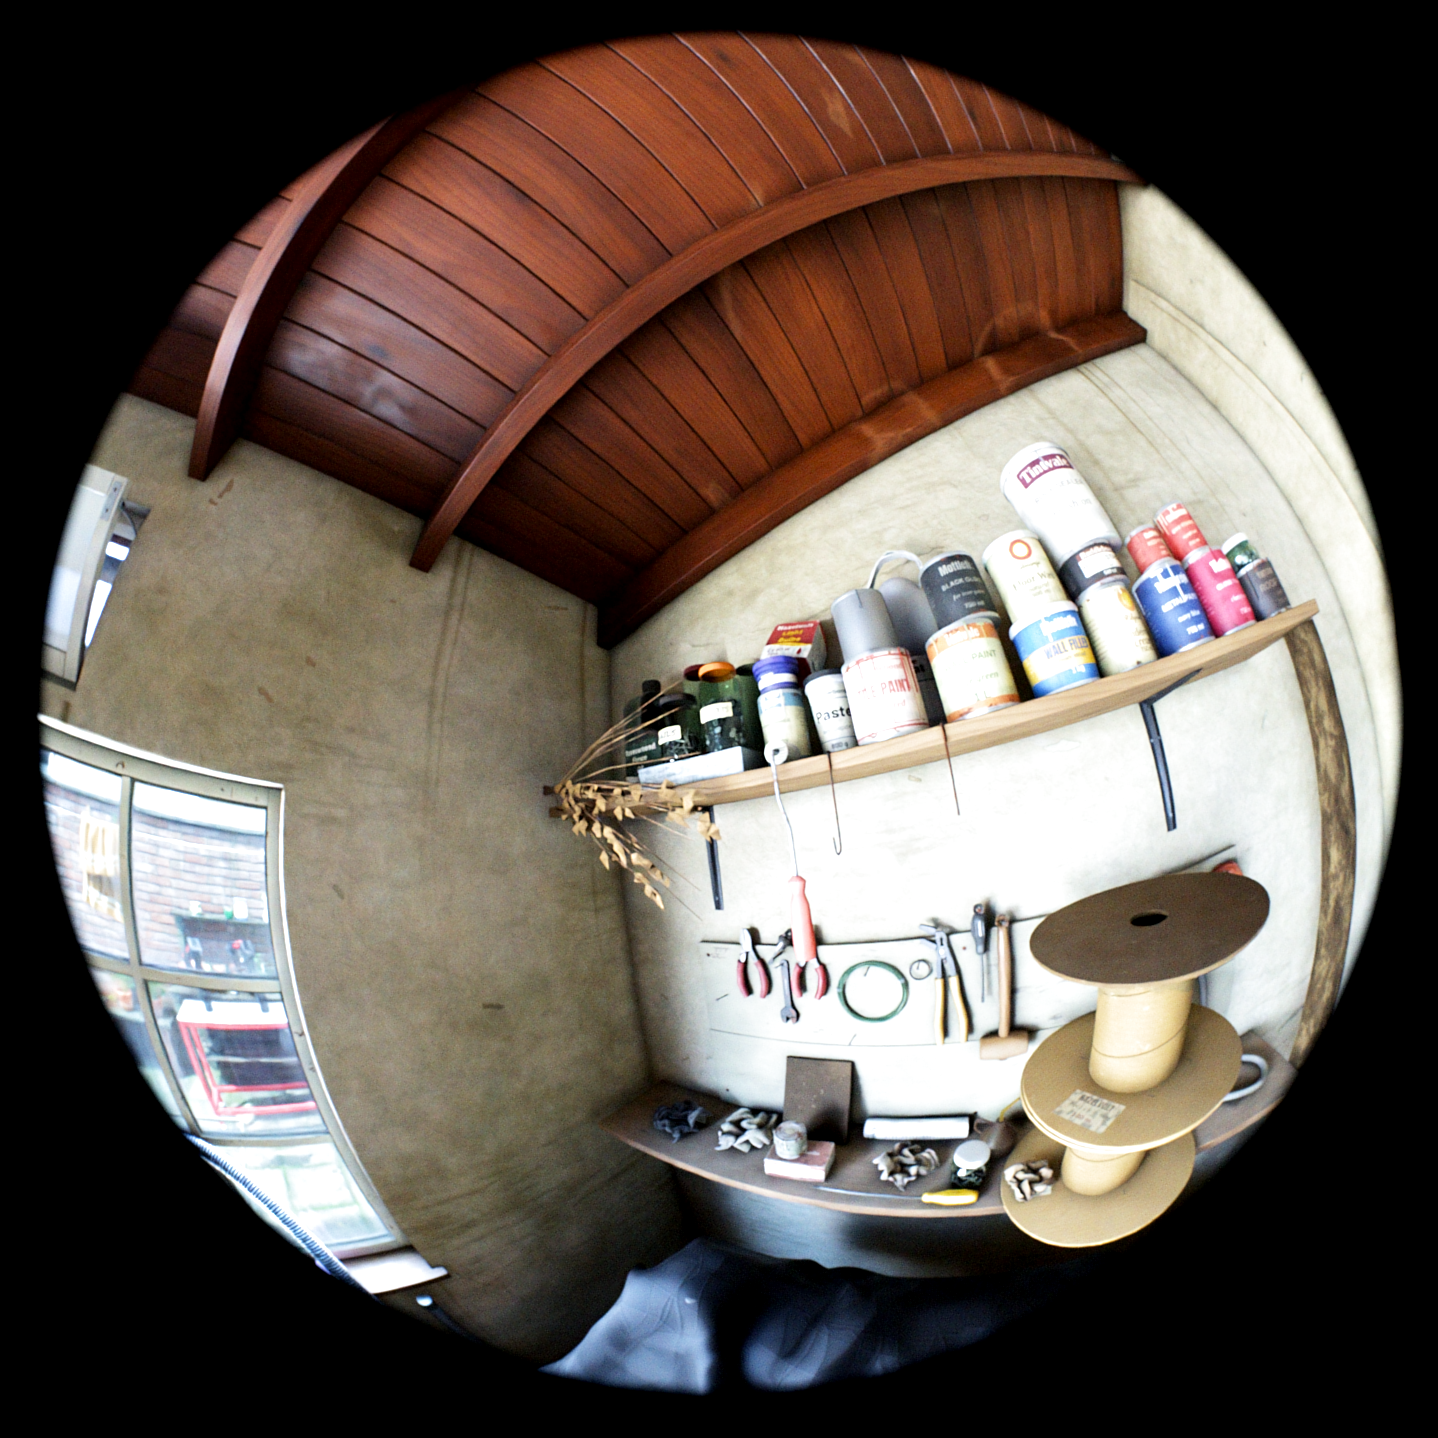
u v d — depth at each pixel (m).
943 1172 0.284
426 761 0.626
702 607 1.033
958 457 0.710
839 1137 0.457
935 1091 0.452
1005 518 0.636
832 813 0.739
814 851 0.741
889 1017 0.549
